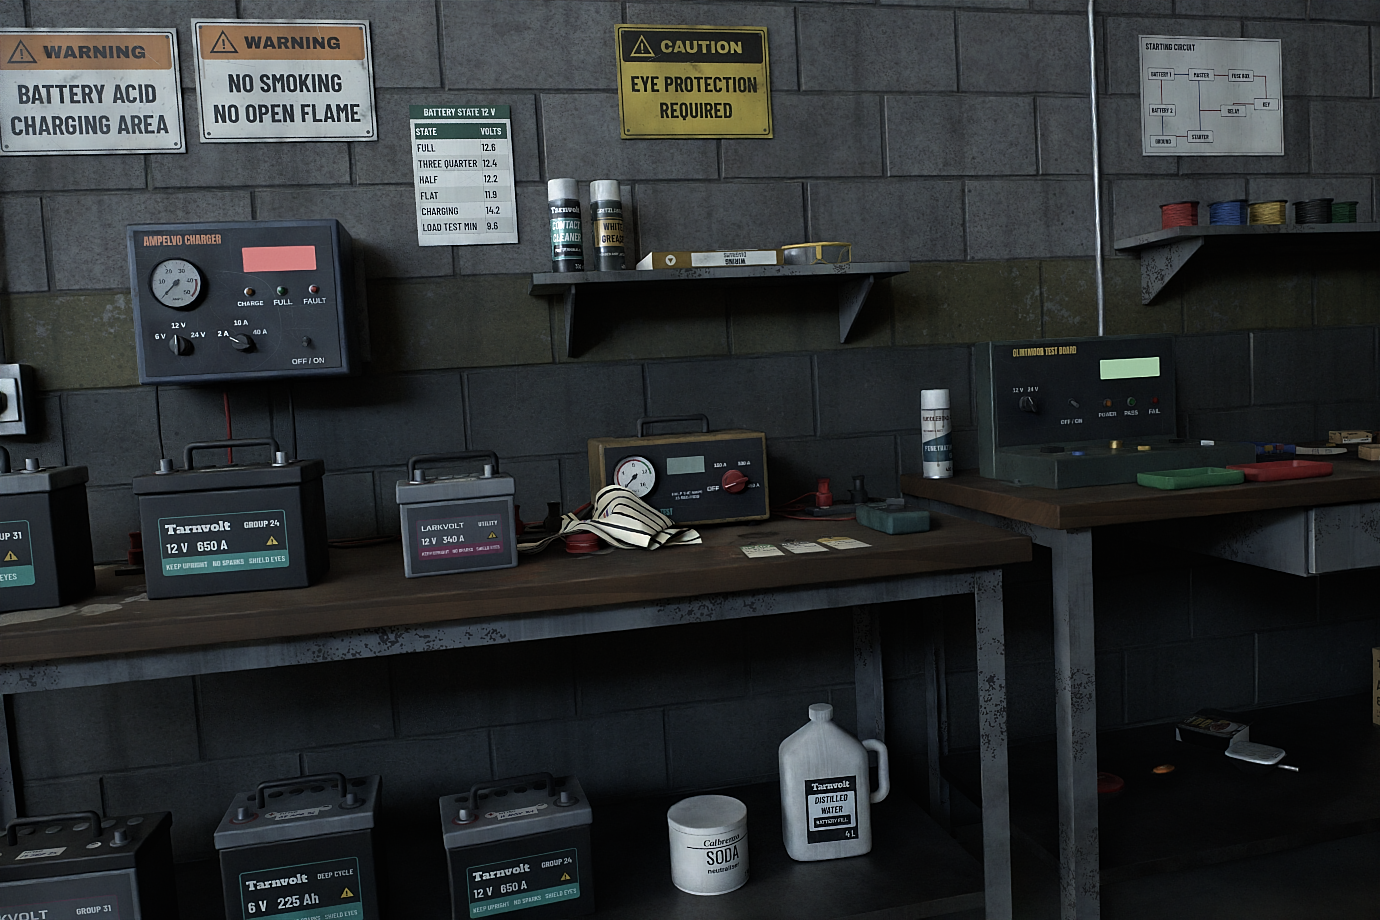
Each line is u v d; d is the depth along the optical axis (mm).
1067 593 1786
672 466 1964
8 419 1922
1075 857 1819
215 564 1582
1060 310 2457
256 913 1678
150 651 1473
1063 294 2456
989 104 2386
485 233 2151
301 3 2052
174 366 1846
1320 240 2491
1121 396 2211
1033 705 2504
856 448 2364
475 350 2166
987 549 1701
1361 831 1963
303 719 2135
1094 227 2463
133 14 1986
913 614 2421
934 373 2397
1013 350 2148
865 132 2324
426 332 2142
